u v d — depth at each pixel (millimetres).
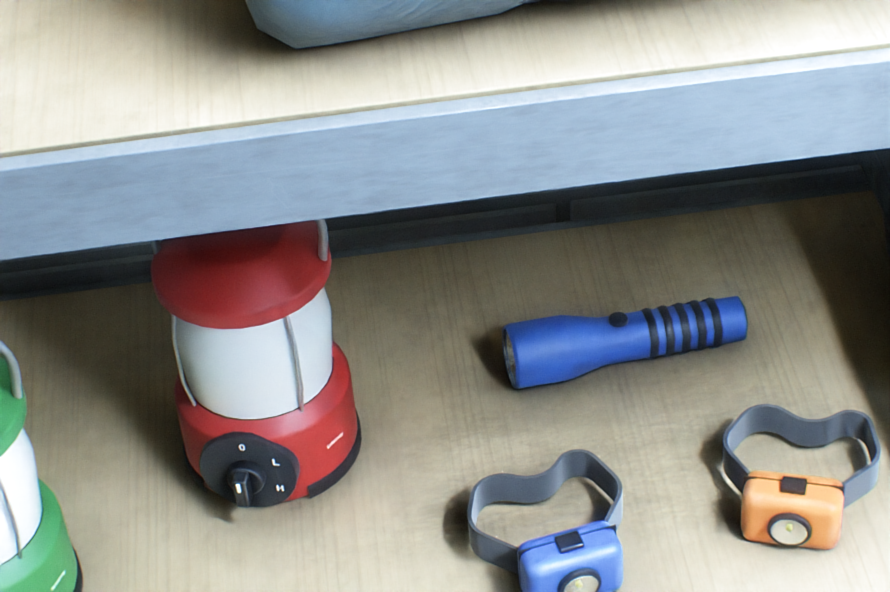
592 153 907
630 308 1381
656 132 904
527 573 1158
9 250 903
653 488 1250
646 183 1483
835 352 1333
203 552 1234
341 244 1481
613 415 1302
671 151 911
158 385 1353
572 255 1428
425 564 1214
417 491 1262
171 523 1254
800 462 1258
